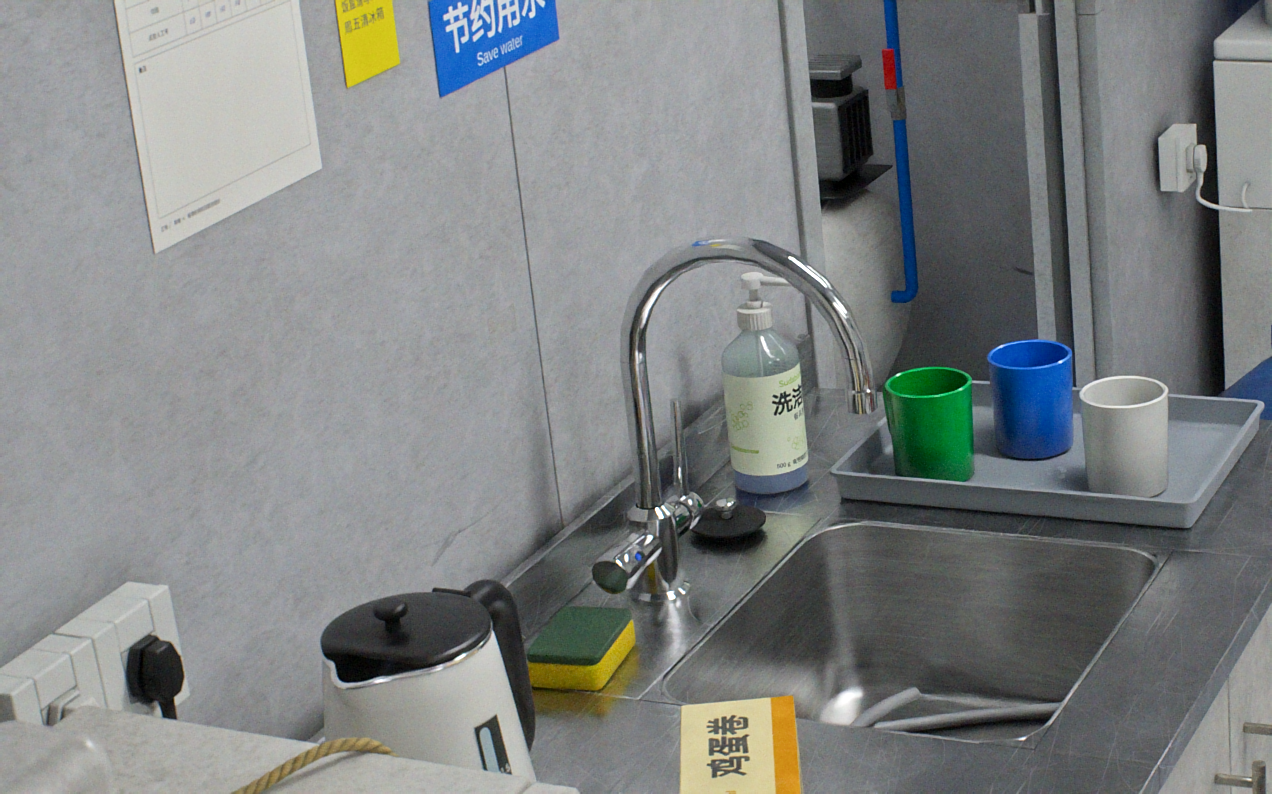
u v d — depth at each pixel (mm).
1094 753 1966
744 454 2488
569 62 2285
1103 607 2350
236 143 1841
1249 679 2268
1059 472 2490
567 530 2299
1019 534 2365
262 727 1912
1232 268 4145
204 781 1455
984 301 4726
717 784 1719
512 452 2235
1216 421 2569
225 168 1831
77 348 1693
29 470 1654
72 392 1690
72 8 1664
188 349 1806
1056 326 3811
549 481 2298
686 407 2540
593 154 2336
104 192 1709
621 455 2421
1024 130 4580
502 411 2216
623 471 2427
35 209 1644
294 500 1937
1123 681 2075
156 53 1749
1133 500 2347
